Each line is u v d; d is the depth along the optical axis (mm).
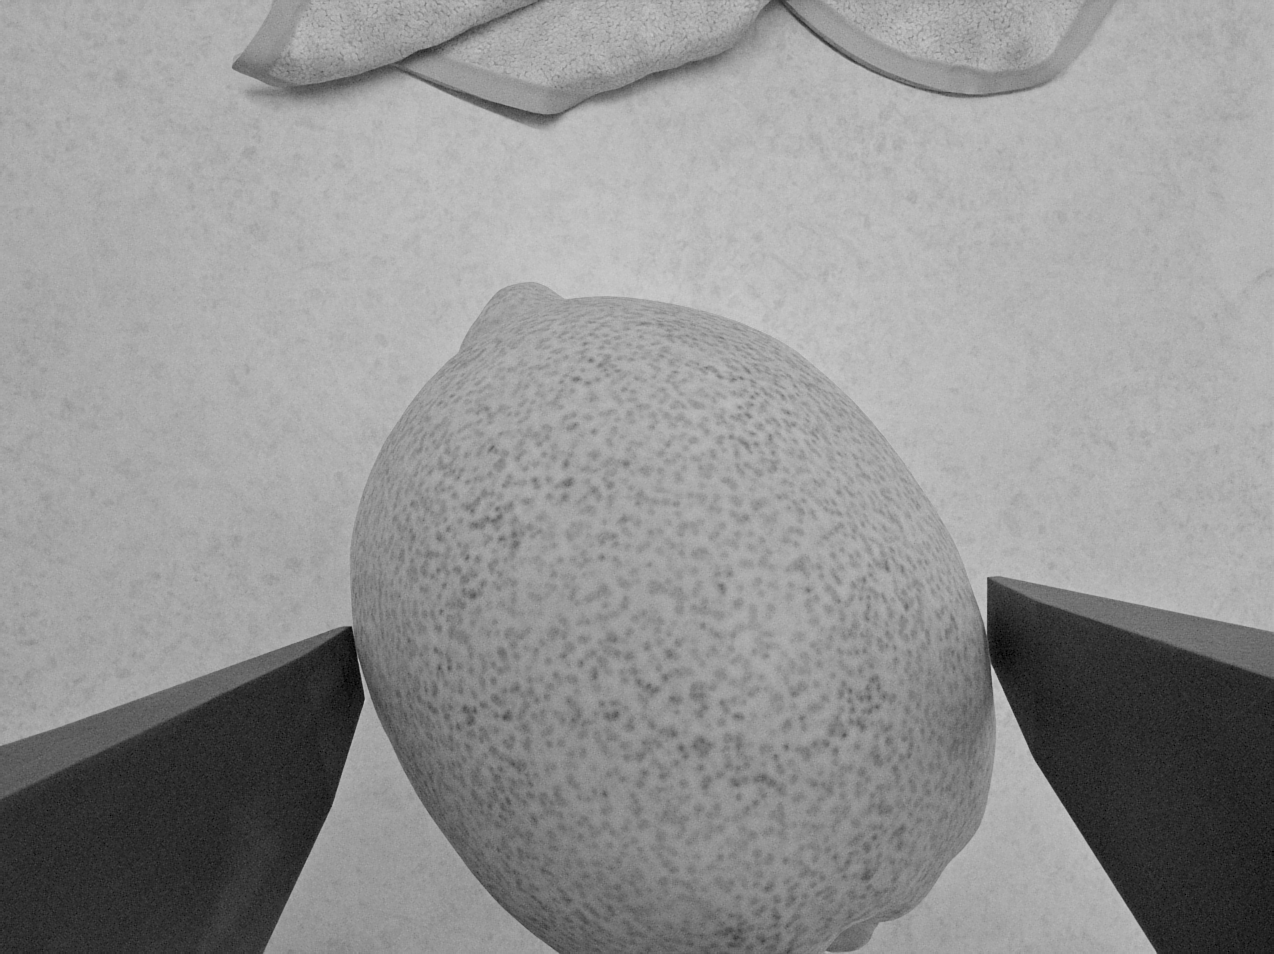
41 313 227
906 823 90
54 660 227
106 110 228
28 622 226
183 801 80
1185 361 247
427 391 111
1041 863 244
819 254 240
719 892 86
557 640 86
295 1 218
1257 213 248
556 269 235
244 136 230
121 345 228
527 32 229
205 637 229
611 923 89
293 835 96
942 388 242
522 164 235
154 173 228
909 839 90
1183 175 247
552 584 88
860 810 87
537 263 235
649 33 224
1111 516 245
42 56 227
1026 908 244
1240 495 248
